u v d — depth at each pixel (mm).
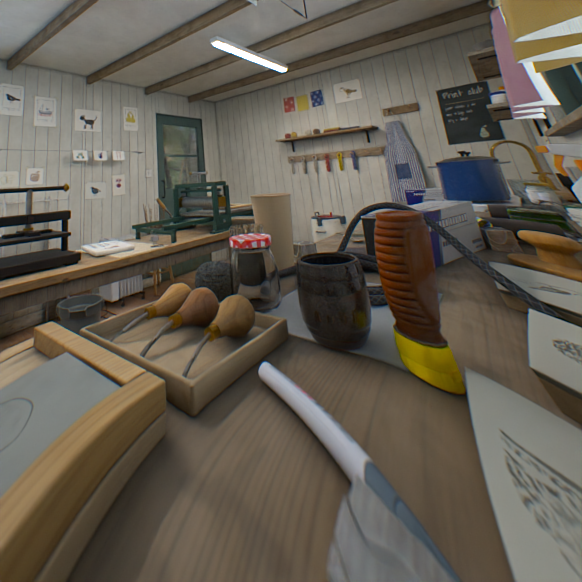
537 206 1778
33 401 268
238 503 221
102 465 226
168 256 1865
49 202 3073
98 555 218
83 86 3634
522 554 209
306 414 255
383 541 169
